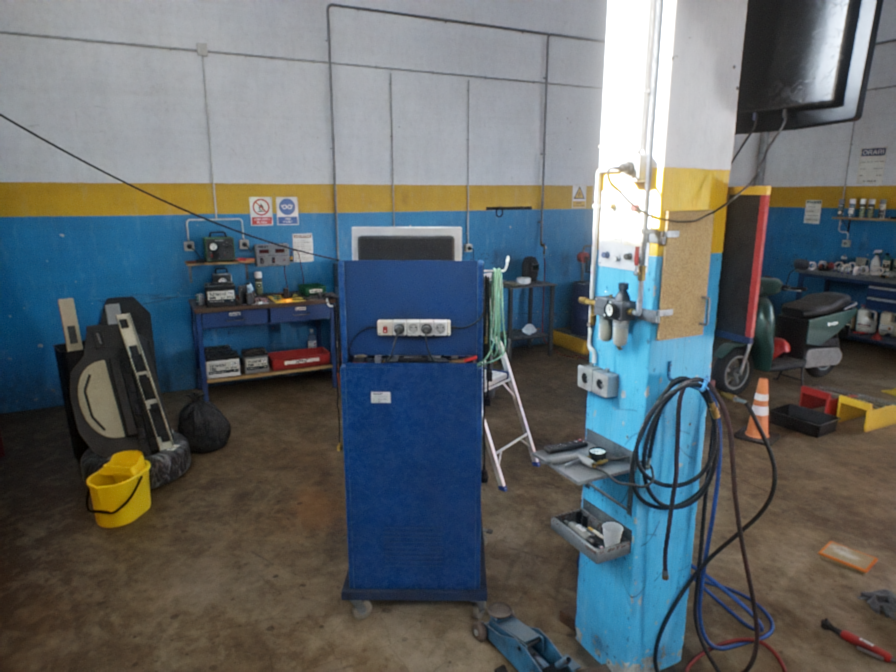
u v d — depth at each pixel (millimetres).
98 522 3432
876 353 7129
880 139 7231
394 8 5953
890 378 6174
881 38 7112
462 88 6431
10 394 5187
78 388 3928
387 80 6065
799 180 8154
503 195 6907
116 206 5253
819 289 8065
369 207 6245
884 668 2416
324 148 5927
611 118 2072
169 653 2492
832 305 5761
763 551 3202
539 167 7042
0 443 4067
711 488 3882
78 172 5082
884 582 2948
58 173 5023
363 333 2425
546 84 6806
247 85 5515
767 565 3082
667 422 2137
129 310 5430
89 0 4883
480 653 2493
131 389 4077
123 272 5378
